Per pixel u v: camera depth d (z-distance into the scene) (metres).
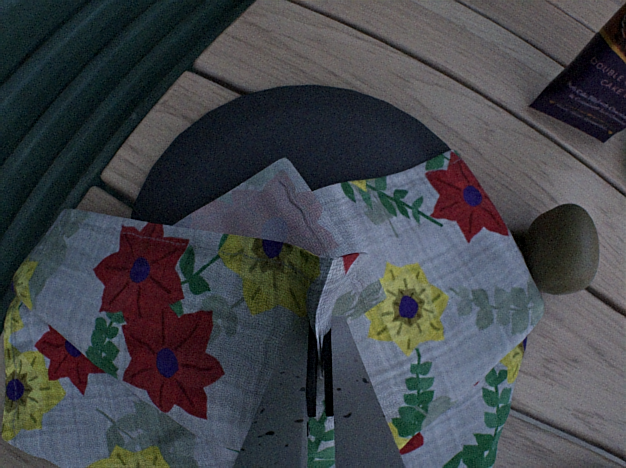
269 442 0.068
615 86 0.191
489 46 0.263
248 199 0.163
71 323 0.151
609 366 0.196
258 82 0.225
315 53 0.237
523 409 0.184
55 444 0.139
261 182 0.166
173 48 0.550
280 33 0.240
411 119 0.219
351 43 0.244
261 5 0.247
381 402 0.159
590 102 0.211
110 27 0.397
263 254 0.129
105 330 0.148
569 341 0.198
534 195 0.225
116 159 0.199
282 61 0.232
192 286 0.144
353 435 0.070
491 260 0.183
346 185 0.166
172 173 0.187
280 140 0.197
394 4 0.264
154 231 0.159
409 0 0.268
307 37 0.241
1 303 0.447
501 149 0.233
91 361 0.150
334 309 0.134
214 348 0.134
